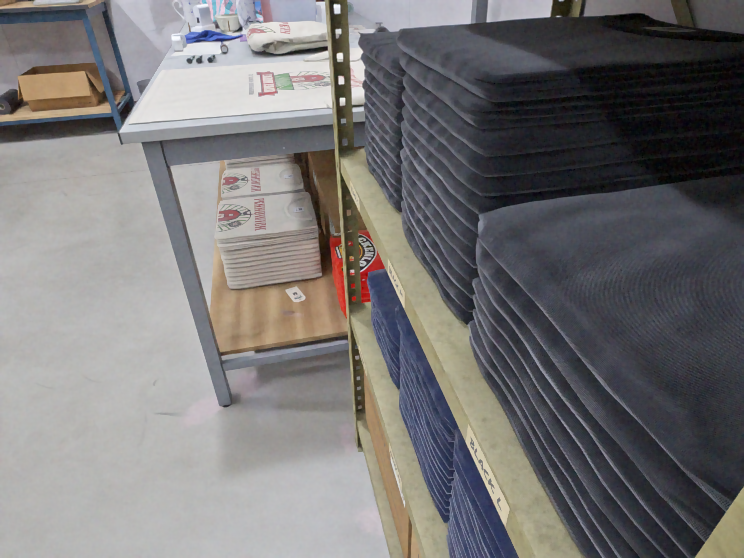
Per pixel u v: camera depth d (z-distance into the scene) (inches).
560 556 12.99
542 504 14.18
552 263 13.59
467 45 18.22
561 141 16.35
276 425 59.85
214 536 48.86
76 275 88.20
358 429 54.01
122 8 156.55
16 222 105.80
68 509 51.58
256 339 60.92
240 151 45.23
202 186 119.01
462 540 24.12
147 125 42.11
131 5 156.65
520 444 15.87
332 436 58.33
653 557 10.47
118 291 83.81
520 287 14.37
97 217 106.81
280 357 59.91
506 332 15.62
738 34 18.87
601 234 14.75
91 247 96.25
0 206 112.55
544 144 16.22
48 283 86.32
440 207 20.59
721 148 18.00
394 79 25.51
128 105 172.04
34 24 153.79
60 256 93.74
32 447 58.09
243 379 66.27
